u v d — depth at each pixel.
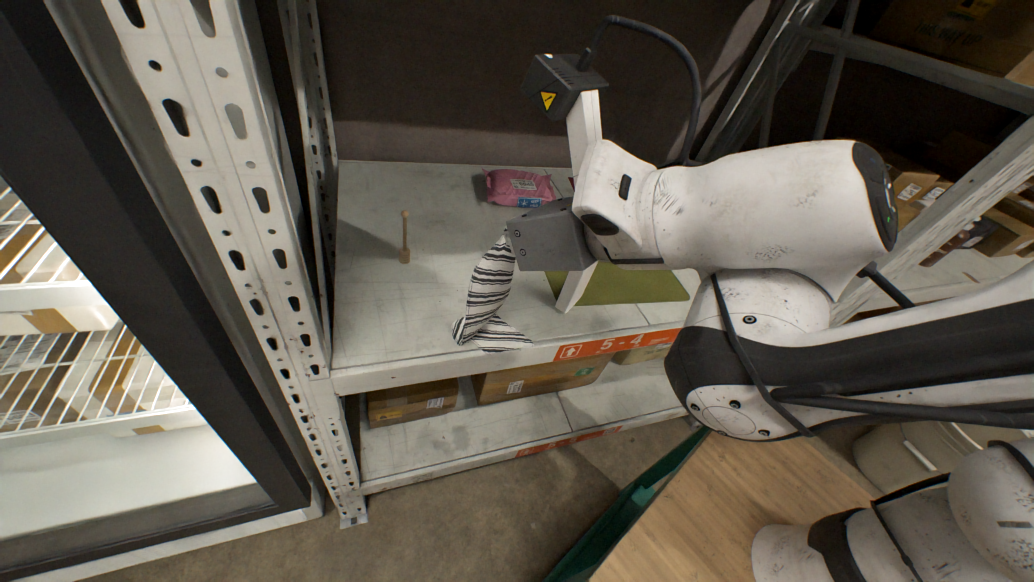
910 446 1.172
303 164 0.891
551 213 0.355
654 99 1.040
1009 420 0.168
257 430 0.510
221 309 0.419
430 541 0.936
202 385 0.414
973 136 1.124
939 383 0.179
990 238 1.220
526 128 0.991
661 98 1.045
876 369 0.191
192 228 0.358
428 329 0.583
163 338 0.352
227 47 0.228
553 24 0.831
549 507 1.044
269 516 0.741
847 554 0.395
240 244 0.323
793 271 0.278
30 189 0.238
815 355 0.211
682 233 0.279
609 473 1.145
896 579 0.355
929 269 1.077
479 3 0.764
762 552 0.493
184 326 0.349
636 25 0.294
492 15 0.785
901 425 1.230
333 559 0.875
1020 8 0.689
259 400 0.509
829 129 1.333
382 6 0.722
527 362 0.626
